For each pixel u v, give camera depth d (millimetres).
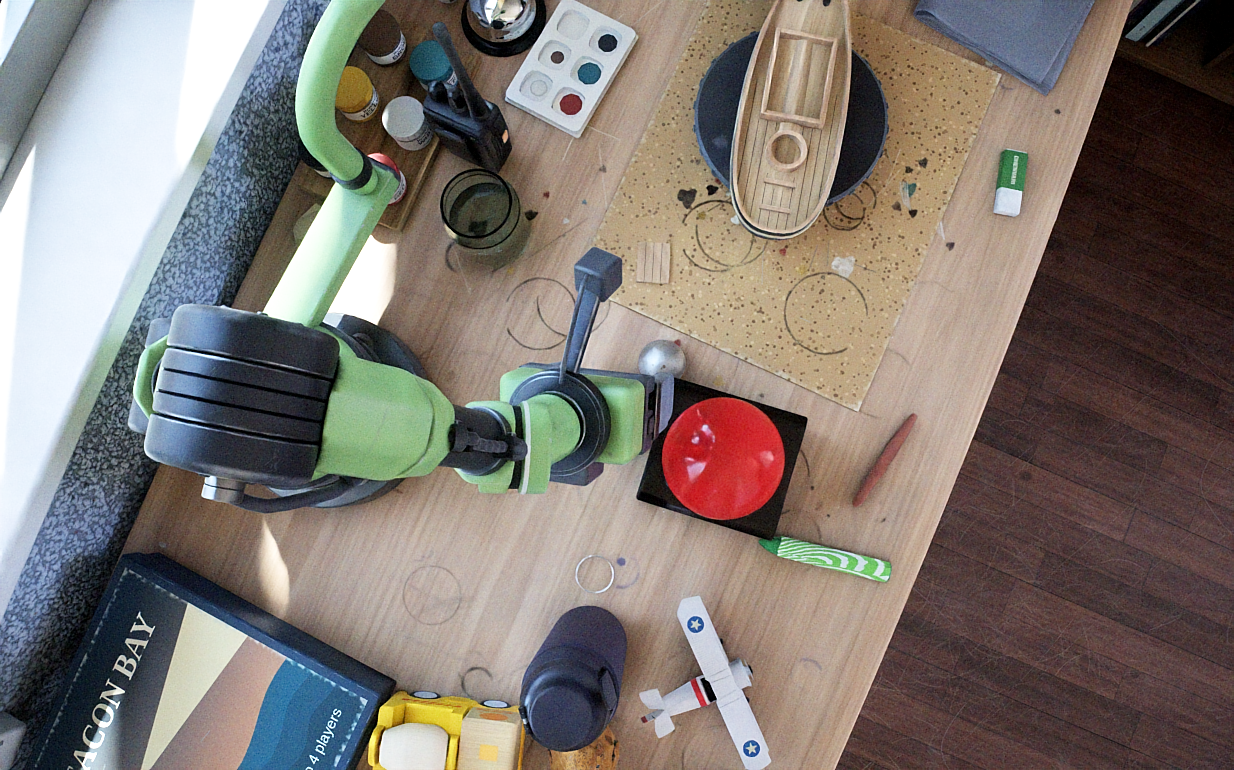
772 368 835
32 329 646
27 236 654
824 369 832
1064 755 1483
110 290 645
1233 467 1514
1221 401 1527
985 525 1533
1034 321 1564
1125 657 1493
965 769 1492
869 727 1510
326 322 820
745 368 839
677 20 879
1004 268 834
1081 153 1589
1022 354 1559
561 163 871
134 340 781
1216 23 1452
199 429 320
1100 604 1506
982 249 837
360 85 811
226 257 871
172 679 782
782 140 792
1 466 637
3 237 655
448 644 830
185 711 778
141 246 648
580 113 862
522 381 594
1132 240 1567
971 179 844
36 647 811
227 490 343
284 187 922
